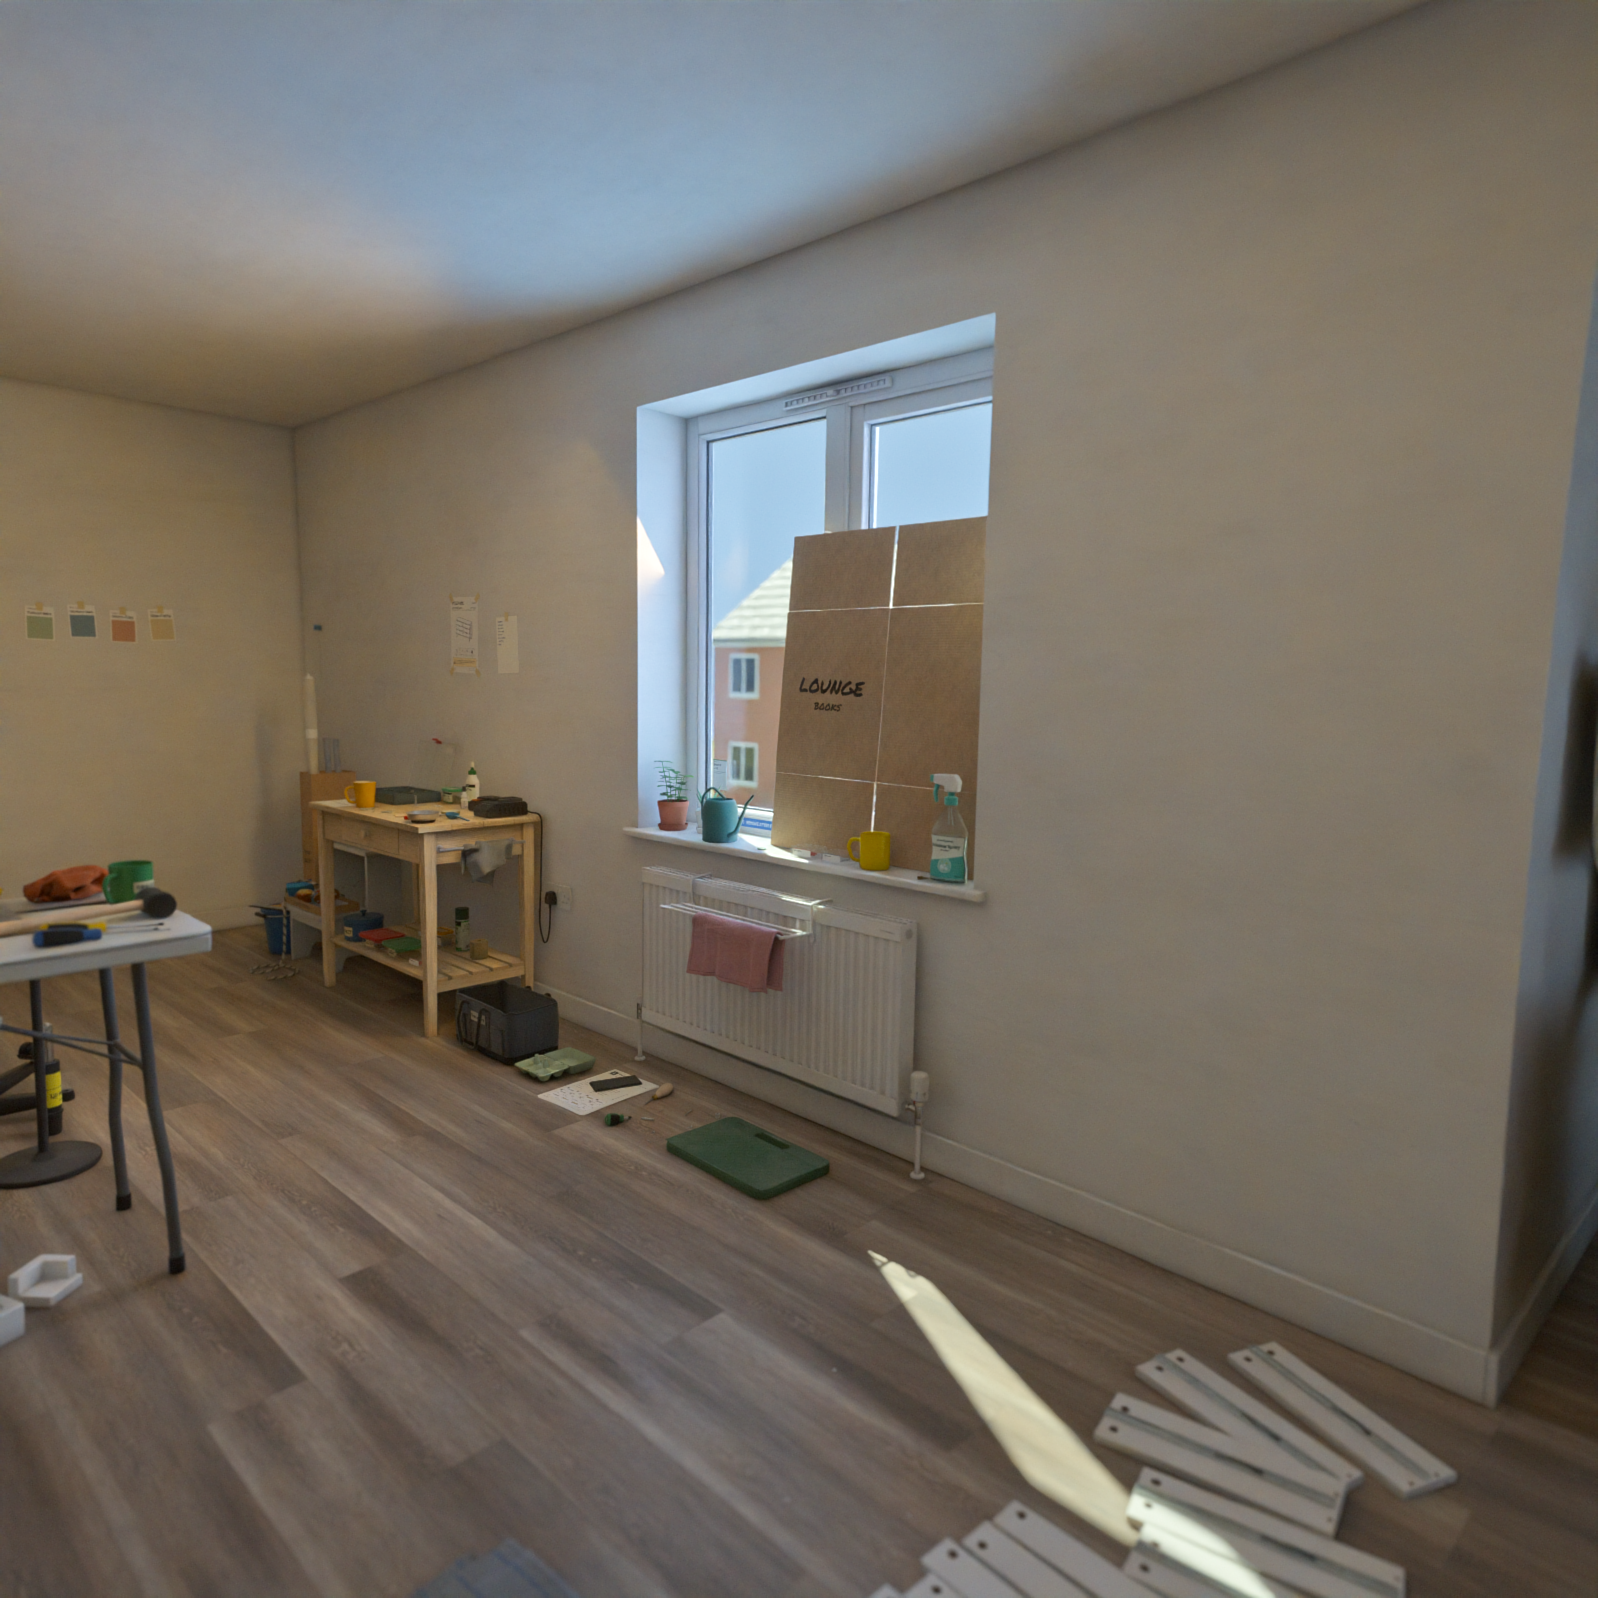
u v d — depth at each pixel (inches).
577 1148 115.23
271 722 211.36
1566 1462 72.93
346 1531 64.93
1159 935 92.57
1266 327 83.20
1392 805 79.37
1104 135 91.21
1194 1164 91.97
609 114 89.60
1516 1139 78.78
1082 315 93.56
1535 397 72.01
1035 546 98.23
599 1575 61.89
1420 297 76.12
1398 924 79.68
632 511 138.77
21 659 183.14
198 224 114.46
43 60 85.10
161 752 198.65
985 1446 72.29
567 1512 66.29
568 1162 111.97
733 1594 60.75
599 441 142.52
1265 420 83.66
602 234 113.59
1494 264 73.13
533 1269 92.22
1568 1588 63.16
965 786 110.77
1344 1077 83.08
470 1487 68.23
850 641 122.01
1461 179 74.14
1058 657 97.37
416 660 182.21
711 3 74.92
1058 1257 95.41
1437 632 76.65
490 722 167.07
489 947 166.44
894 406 118.82
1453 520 75.55
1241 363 84.63
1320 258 80.33
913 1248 96.34
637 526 138.28
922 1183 108.51
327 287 131.68
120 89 88.68
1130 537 91.84
